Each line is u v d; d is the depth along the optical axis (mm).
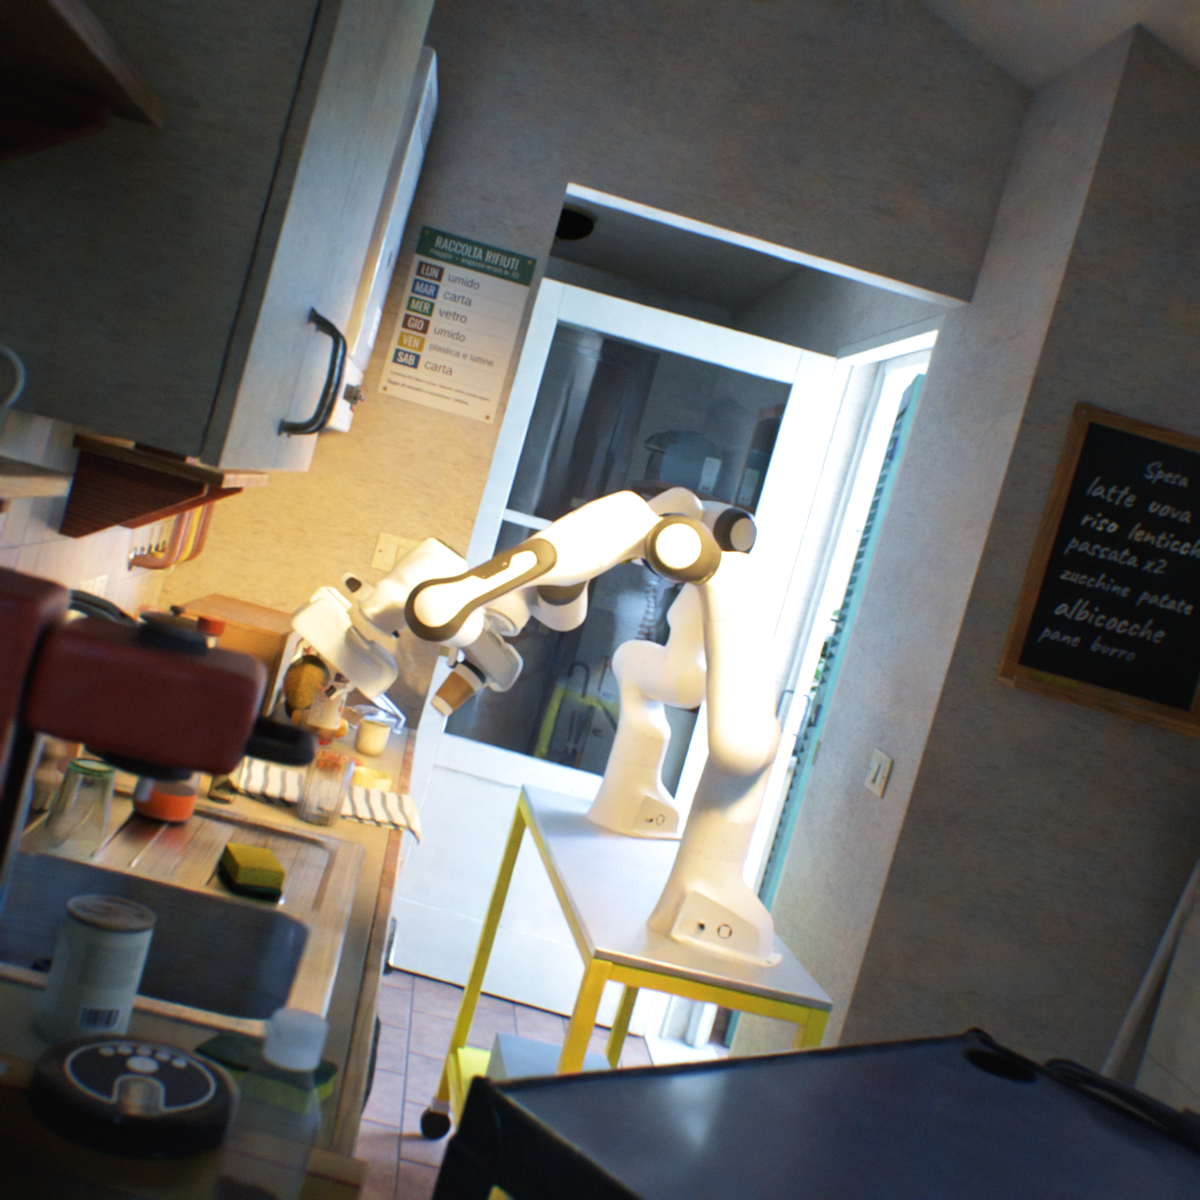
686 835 2423
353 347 2699
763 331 5650
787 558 4369
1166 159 2740
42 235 1293
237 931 1745
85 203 1294
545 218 3151
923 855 2803
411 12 1842
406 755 2896
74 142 1290
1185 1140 1310
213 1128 1036
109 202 1296
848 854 3050
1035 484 2767
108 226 1297
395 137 2062
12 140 1190
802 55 3168
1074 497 2762
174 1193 1054
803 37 3166
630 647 3182
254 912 1746
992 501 2785
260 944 1747
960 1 3066
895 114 3194
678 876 2416
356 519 3166
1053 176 2937
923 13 3182
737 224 3184
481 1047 3995
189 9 1289
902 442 4420
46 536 2110
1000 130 3214
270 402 1537
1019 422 2758
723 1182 971
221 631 2017
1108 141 2729
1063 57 2997
